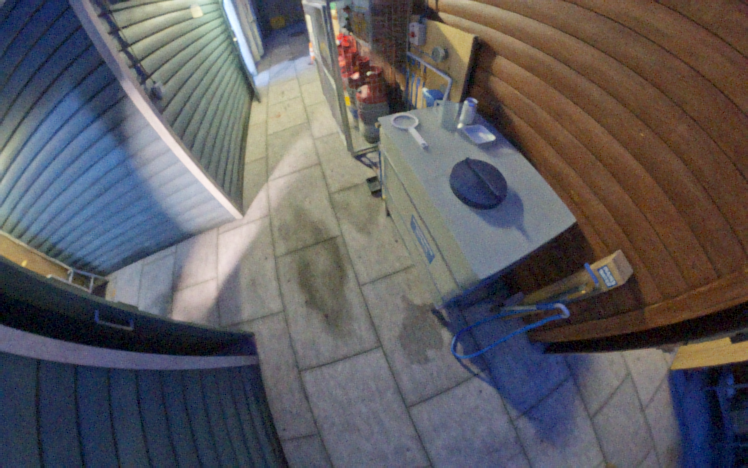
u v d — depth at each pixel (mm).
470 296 1417
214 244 1732
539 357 1122
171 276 1559
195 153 1283
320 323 1374
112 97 615
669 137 285
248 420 813
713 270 194
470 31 873
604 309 631
